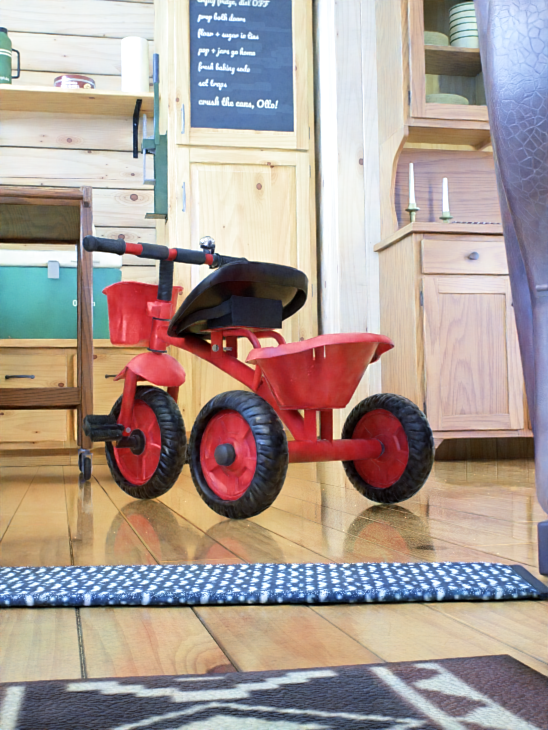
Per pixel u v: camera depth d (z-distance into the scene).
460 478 2.618
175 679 0.538
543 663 0.593
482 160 4.184
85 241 1.855
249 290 1.788
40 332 4.115
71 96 4.416
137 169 4.709
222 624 0.727
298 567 0.948
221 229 4.161
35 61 4.650
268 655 0.626
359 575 0.897
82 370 2.812
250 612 0.772
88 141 4.678
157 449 1.984
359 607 0.787
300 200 4.237
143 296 2.002
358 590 0.809
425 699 0.493
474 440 4.116
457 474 2.826
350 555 1.100
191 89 4.178
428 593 0.800
